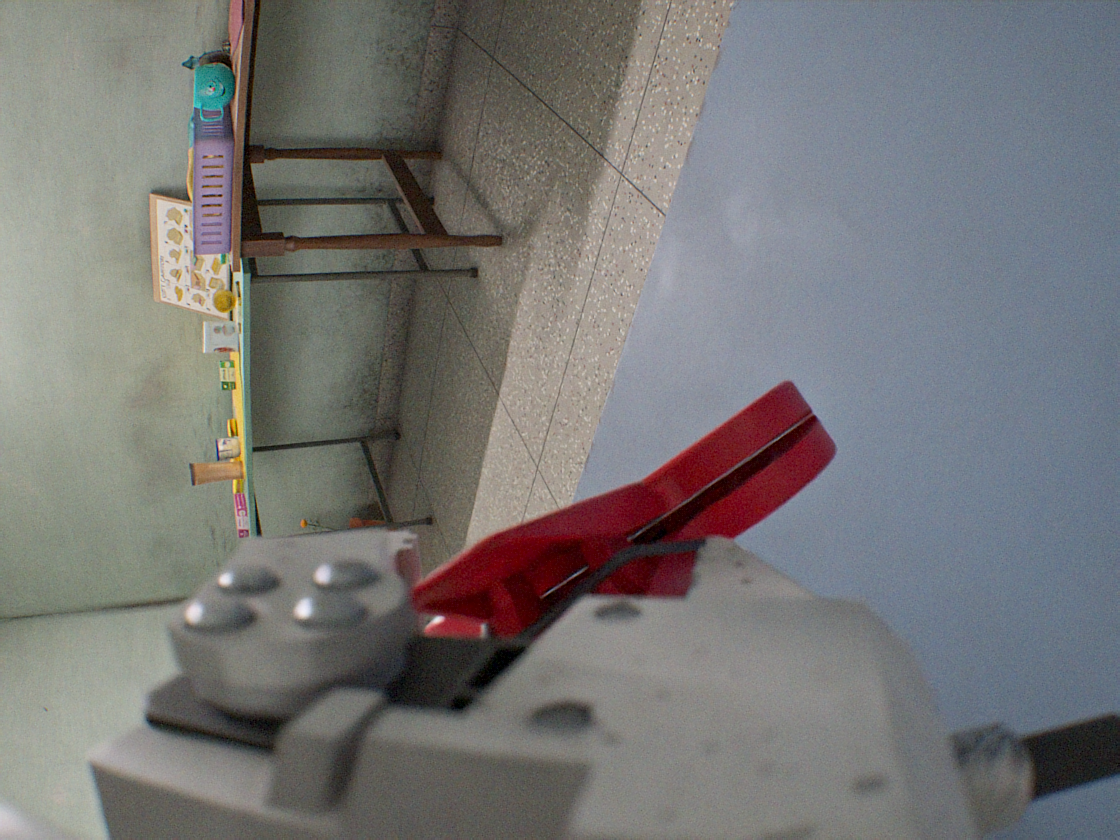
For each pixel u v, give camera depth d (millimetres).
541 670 60
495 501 2599
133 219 2556
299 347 3220
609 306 1825
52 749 3042
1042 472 161
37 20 1957
